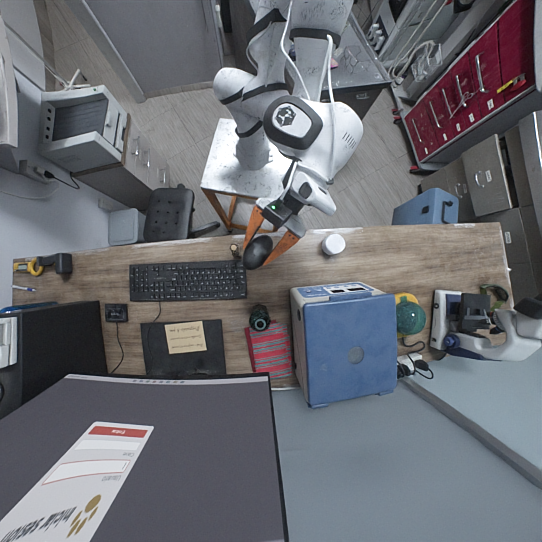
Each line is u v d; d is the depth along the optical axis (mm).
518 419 399
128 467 230
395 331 466
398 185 1805
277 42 379
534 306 385
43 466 239
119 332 656
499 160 973
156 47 1338
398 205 1789
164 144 1800
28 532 192
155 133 1809
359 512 266
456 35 1303
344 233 694
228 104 522
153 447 264
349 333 463
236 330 664
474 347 507
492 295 686
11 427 301
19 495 218
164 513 184
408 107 1887
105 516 187
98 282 668
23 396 365
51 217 860
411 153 1838
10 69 502
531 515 277
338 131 288
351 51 943
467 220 1260
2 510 212
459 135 1207
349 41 950
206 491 203
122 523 181
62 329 480
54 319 458
